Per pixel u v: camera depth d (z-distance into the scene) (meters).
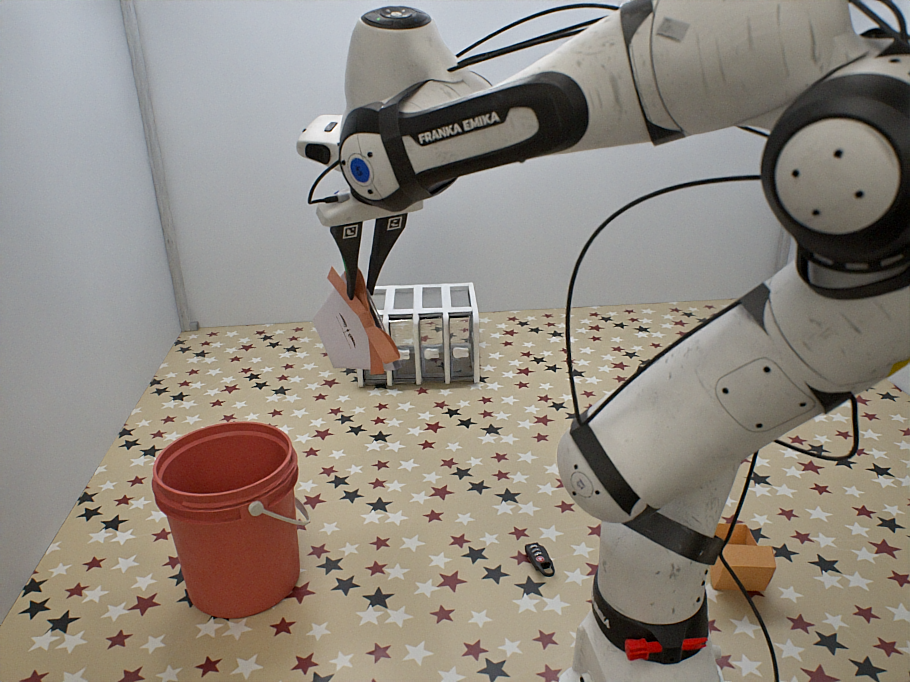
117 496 1.227
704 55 0.515
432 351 1.502
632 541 0.749
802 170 0.448
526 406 1.460
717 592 0.996
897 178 0.423
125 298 1.481
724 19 0.503
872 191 0.429
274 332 1.821
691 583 0.750
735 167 1.801
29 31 1.146
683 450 0.630
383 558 1.074
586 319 1.843
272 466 1.043
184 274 1.804
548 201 1.800
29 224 1.112
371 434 1.382
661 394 0.641
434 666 0.898
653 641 0.759
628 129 0.579
